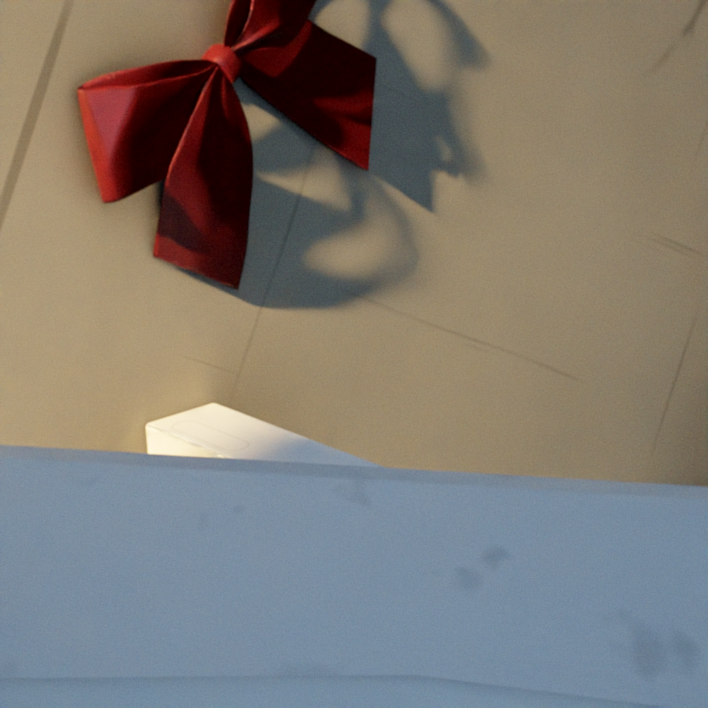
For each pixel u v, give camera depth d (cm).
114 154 46.2
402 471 7.6
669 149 59.3
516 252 56.2
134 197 47.8
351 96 51.0
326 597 6.1
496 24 54.1
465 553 6.5
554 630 5.9
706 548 6.7
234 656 5.6
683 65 59.0
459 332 55.4
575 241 57.6
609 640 5.9
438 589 6.2
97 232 47.4
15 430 47.0
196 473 7.2
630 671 5.7
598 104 57.1
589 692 5.5
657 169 59.2
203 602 6.0
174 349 49.4
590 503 7.1
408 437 55.0
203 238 48.7
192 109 47.5
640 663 5.7
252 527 6.7
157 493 6.9
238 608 6.0
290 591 6.1
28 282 46.5
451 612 6.0
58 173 46.4
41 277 46.6
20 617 5.8
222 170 48.2
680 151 59.7
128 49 46.9
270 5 48.0
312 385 52.4
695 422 62.5
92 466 7.2
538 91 55.5
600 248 58.3
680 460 62.4
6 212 45.7
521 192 55.9
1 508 6.7
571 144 56.7
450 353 55.3
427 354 54.8
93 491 6.9
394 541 6.6
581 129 56.9
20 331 46.6
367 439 54.0
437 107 53.3
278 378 51.7
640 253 59.4
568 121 56.5
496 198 55.3
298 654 5.6
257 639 5.7
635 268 59.4
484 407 56.6
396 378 54.3
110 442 48.8
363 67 51.1
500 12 54.1
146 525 6.6
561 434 58.8
